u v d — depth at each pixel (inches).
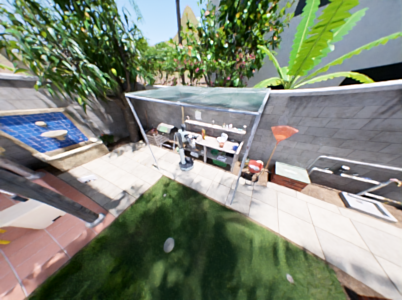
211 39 183.72
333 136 98.28
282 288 72.16
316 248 85.82
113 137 205.24
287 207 105.98
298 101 94.51
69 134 163.12
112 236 91.62
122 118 209.08
